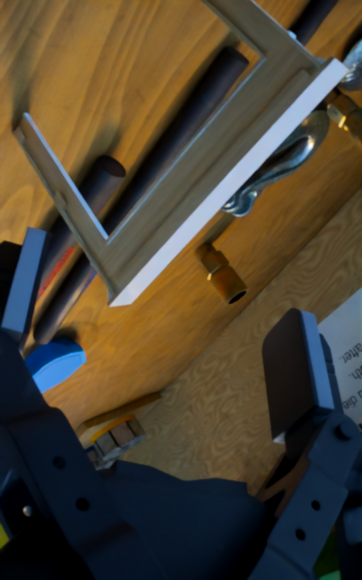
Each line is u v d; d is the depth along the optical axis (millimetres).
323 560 662
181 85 329
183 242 234
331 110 428
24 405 111
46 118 289
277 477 148
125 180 383
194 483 117
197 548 106
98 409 868
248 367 863
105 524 96
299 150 471
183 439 997
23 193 331
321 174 575
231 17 202
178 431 1003
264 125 196
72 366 568
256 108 199
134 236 237
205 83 328
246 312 848
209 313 767
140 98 319
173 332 746
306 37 332
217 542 108
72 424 857
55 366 541
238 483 121
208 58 321
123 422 940
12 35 231
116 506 99
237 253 631
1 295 133
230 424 910
